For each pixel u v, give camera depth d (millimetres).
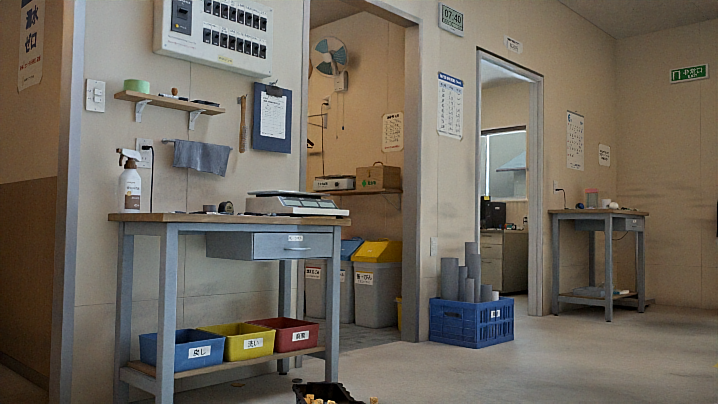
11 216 2861
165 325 1960
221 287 2604
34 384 2525
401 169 4388
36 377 2516
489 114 7205
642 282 5131
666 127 5781
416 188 3632
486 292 3678
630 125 6023
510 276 6327
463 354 3287
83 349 2168
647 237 5863
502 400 2406
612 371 2944
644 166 5911
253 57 2647
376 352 3301
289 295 2784
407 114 3708
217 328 2466
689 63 5660
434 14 3806
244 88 2711
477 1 4188
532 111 4926
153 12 2383
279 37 2866
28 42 2806
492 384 2654
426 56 3736
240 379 2666
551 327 4271
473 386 2615
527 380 2737
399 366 2973
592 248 5452
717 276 5421
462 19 3996
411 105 3688
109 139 2250
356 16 4795
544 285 4876
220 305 2598
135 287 2316
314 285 4526
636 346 3607
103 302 2224
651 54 5908
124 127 2294
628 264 5980
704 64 5525
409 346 3487
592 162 5650
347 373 2811
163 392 1951
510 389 2576
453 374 2827
